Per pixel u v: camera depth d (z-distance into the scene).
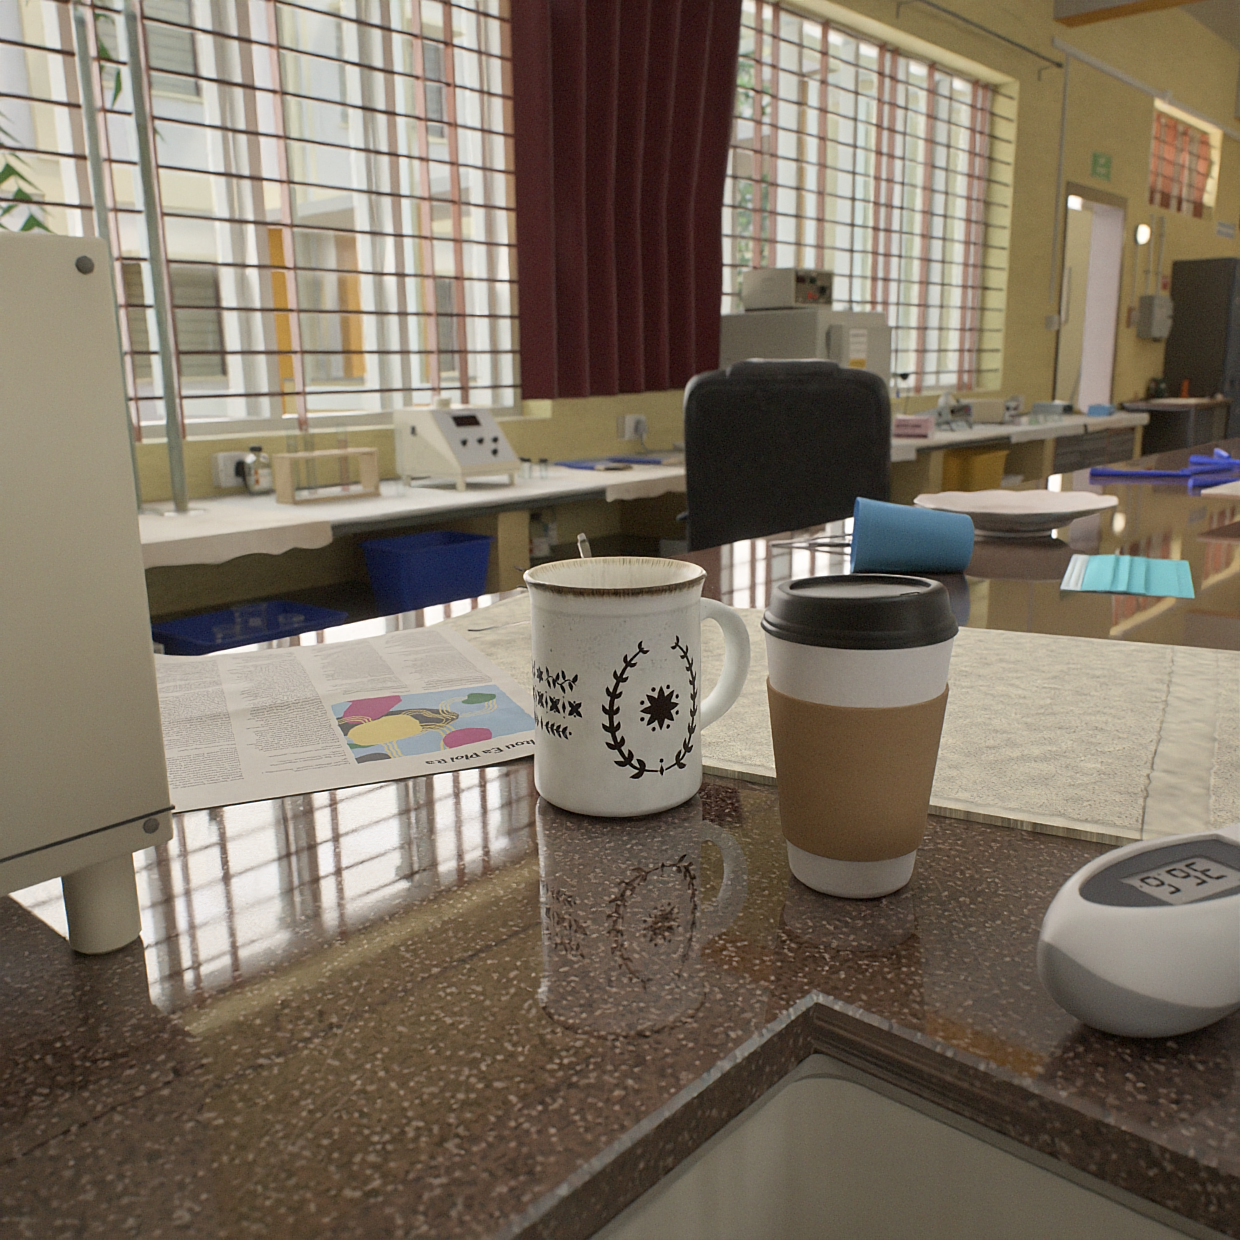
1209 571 0.975
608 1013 0.324
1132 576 0.938
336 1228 0.245
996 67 6.094
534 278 3.675
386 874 0.416
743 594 0.908
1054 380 7.269
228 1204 0.252
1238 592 0.887
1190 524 1.248
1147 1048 0.304
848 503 2.759
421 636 0.762
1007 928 0.369
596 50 3.769
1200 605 0.843
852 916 0.379
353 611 3.004
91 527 0.328
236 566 3.151
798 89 5.041
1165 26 7.873
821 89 4.968
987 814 0.452
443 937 0.369
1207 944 0.289
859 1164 0.337
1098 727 0.555
